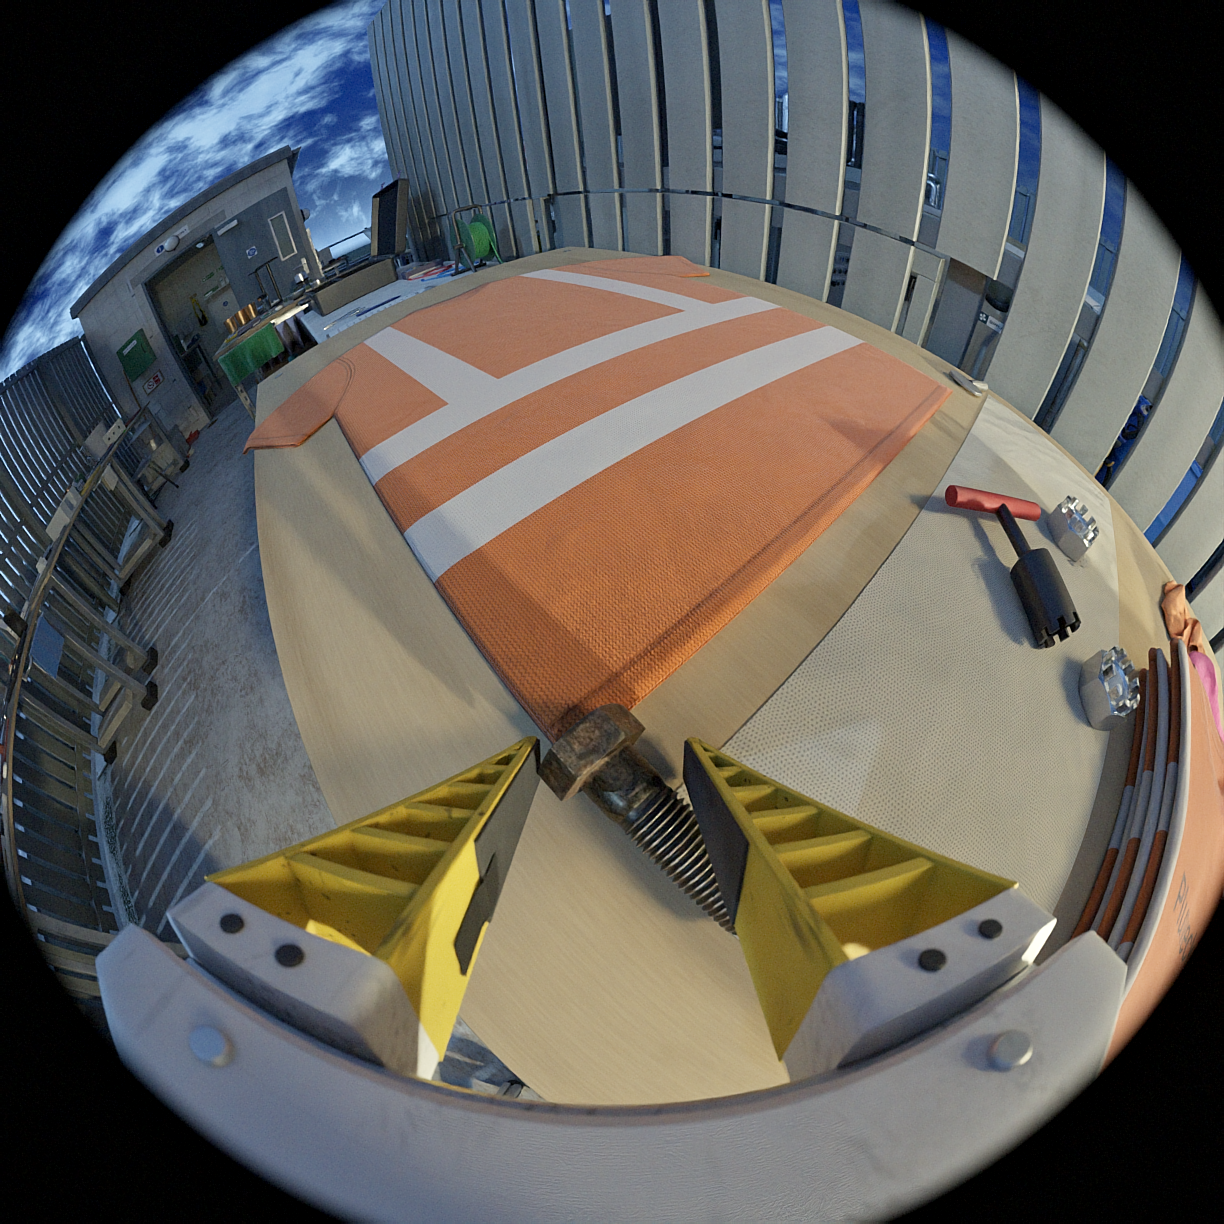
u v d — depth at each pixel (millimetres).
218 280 2835
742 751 160
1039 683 154
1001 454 264
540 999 110
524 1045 98
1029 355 269
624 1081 87
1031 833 114
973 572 197
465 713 176
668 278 495
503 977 115
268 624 1201
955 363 402
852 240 362
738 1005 104
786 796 95
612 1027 103
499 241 912
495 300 486
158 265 1048
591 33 196
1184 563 151
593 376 315
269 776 906
